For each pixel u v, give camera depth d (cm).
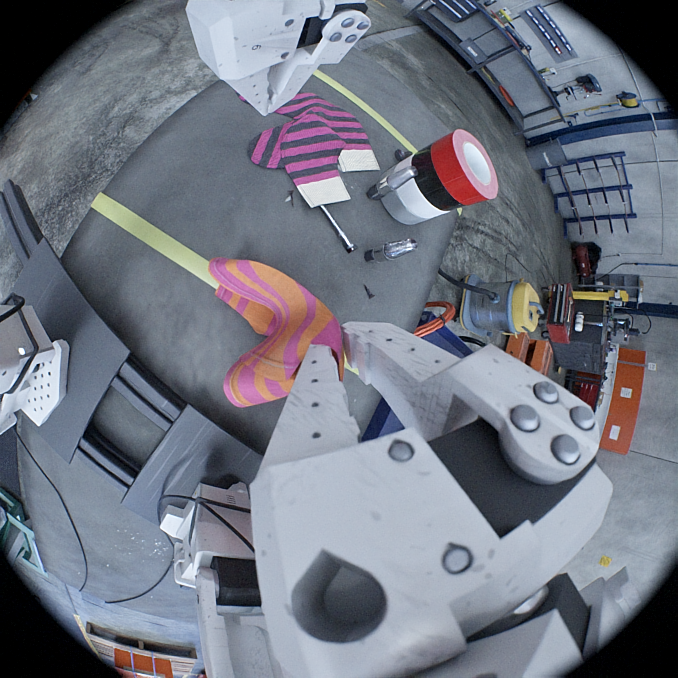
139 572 16.5
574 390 408.8
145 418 19.3
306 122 21.2
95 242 14.8
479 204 164.6
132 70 37.9
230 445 20.5
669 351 215.8
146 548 17.9
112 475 14.9
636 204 170.0
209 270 14.2
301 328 9.8
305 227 25.6
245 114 19.6
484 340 177.6
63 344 11.5
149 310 18.8
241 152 20.8
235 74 5.2
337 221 27.4
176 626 68.9
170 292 19.7
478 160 21.3
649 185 119.0
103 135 46.1
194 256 20.5
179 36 40.8
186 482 18.4
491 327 138.1
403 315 33.5
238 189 21.6
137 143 57.6
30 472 9.5
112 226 15.6
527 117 205.4
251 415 25.0
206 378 22.3
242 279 13.4
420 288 35.1
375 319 31.1
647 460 191.8
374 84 27.1
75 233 13.6
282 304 13.6
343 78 24.7
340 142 23.6
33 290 9.3
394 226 31.5
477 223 163.4
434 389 5.5
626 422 262.0
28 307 7.5
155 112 56.6
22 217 6.9
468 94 162.0
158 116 58.3
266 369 11.2
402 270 32.7
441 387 5.2
